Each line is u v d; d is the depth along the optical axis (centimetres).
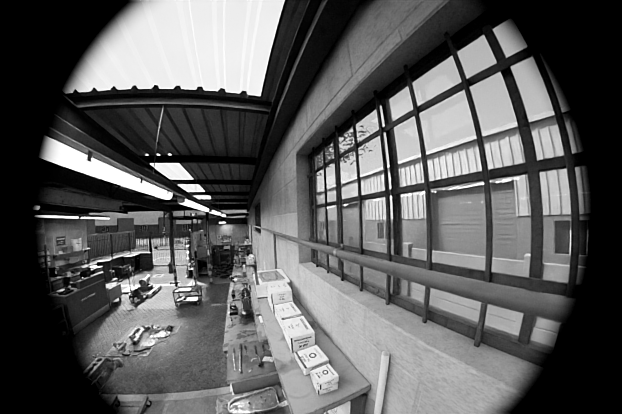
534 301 11.1
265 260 243.5
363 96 50.5
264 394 122.0
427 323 33.7
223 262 951.9
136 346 236.6
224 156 232.4
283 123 111.1
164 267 832.1
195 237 748.0
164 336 289.0
